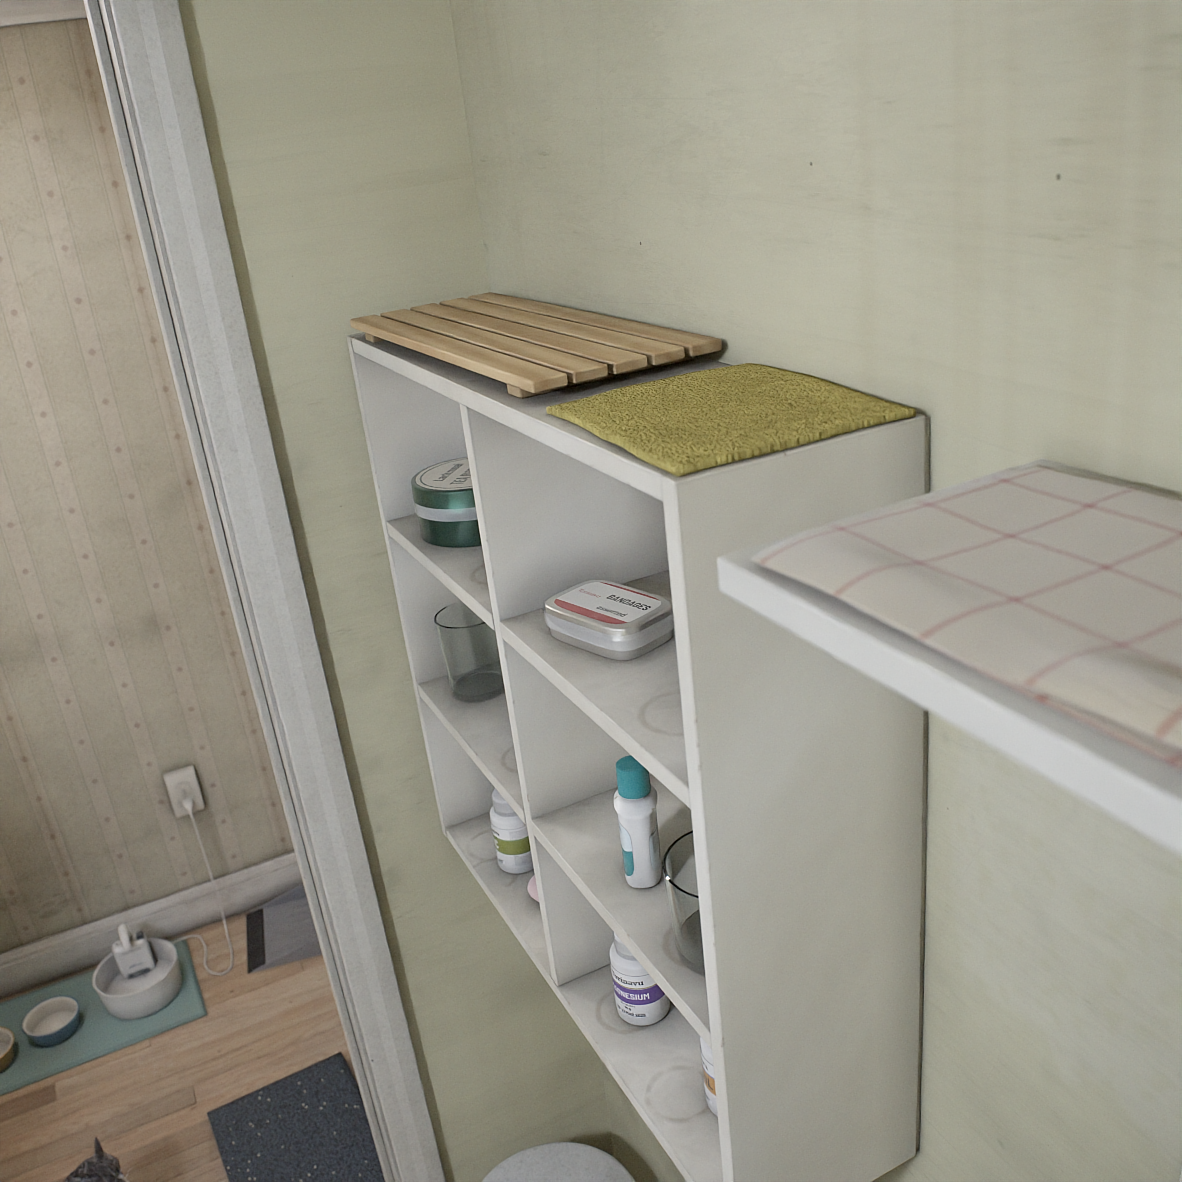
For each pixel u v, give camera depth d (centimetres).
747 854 71.4
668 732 76.2
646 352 83.1
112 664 261.1
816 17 66.6
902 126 62.8
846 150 67.6
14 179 222.4
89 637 256.8
